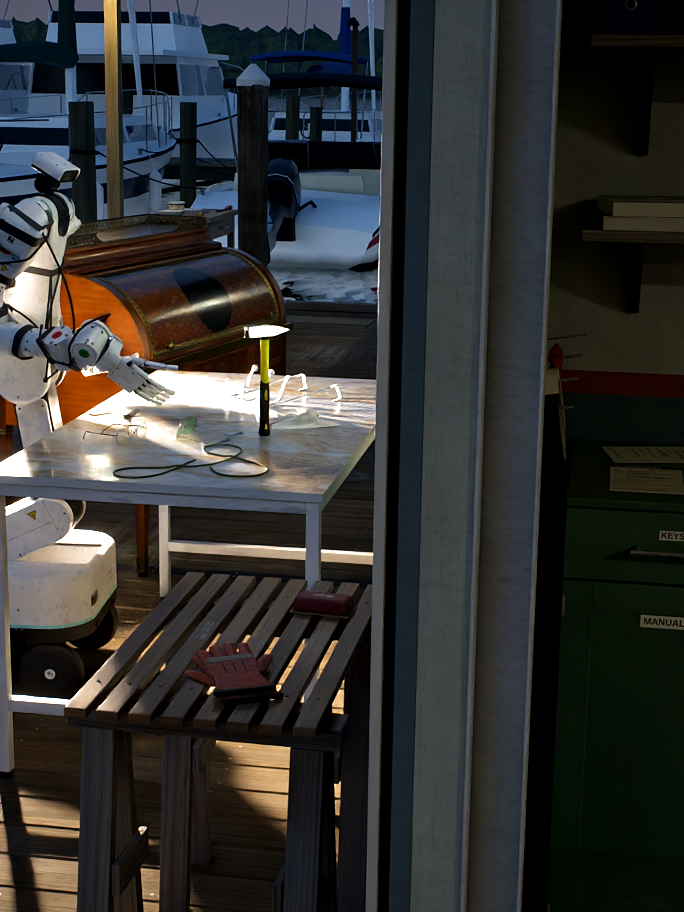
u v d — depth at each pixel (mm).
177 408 4623
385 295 2077
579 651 2997
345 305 12396
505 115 2043
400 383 2130
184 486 3731
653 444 3392
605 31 3245
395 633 2177
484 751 2239
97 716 2697
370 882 2267
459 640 2164
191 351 5785
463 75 1999
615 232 3095
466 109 2007
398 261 2094
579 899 3111
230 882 3499
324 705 2730
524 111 2037
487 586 2185
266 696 2743
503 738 2230
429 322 2075
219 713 2690
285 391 4906
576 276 3364
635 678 2993
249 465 3941
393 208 2064
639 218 3096
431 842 2237
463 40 1990
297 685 2820
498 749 2235
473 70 1995
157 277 5791
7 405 5699
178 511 6542
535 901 3436
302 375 4902
